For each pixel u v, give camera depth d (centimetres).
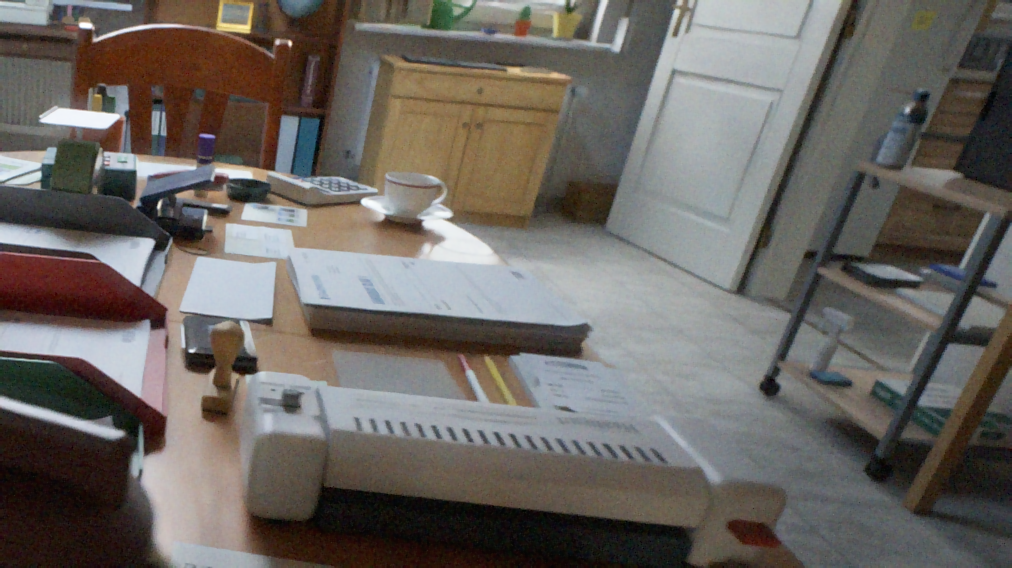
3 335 90.0
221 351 79.1
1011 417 267.3
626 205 462.3
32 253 98.7
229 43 198.9
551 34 490.3
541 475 61.1
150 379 84.3
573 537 62.2
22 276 96.4
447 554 63.1
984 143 246.9
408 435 62.7
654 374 305.2
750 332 350.8
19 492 22.9
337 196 152.6
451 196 462.9
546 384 88.5
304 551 62.2
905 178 246.9
